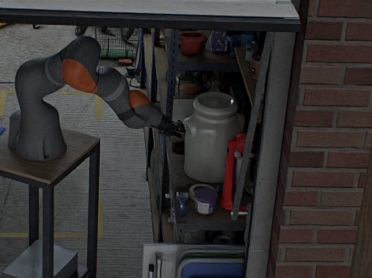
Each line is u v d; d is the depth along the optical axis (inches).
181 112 183.71
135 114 169.68
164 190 195.50
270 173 136.14
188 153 173.12
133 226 224.96
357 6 120.68
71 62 158.98
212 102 171.17
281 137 133.66
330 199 133.18
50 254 179.55
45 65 167.43
